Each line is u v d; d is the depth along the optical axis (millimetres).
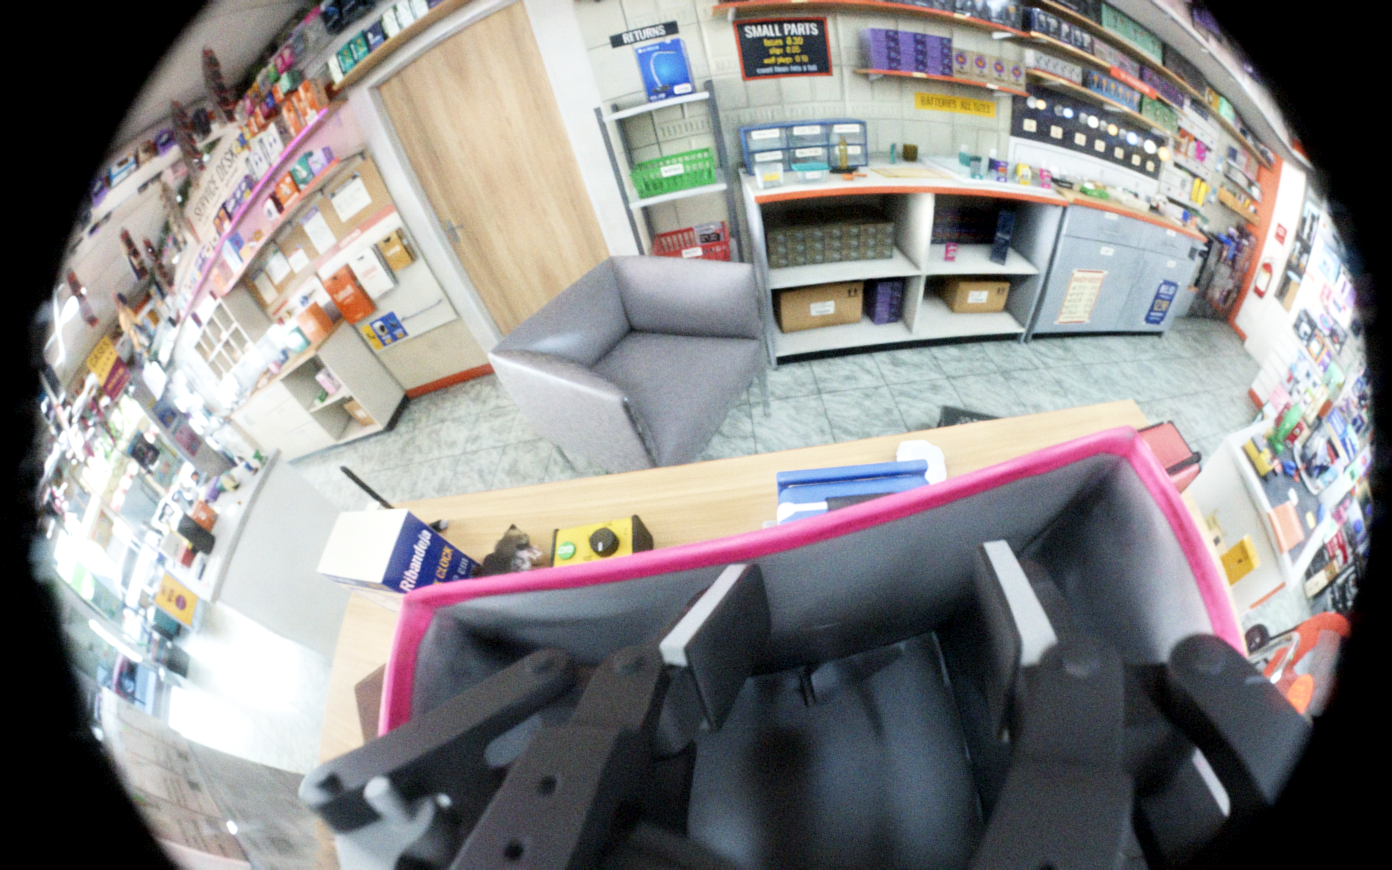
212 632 1483
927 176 1195
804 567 115
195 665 1235
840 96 1257
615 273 1447
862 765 237
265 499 825
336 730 301
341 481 2206
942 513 105
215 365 1715
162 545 609
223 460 3095
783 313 1821
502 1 800
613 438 1057
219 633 1469
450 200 1603
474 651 129
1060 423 393
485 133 1360
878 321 1816
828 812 218
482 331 2231
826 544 105
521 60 1101
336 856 95
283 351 1924
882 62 999
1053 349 1644
